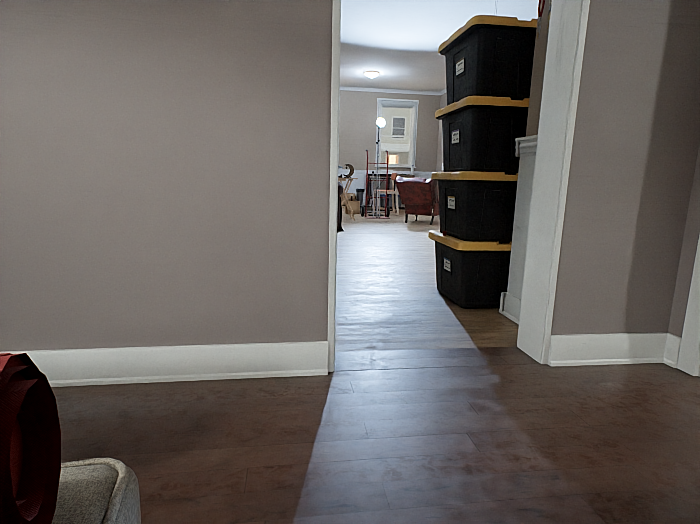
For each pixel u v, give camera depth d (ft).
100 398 4.320
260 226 4.619
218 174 4.464
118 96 4.205
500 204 7.296
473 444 3.716
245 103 4.377
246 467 3.350
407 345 5.881
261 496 3.054
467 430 3.920
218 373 4.780
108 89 4.183
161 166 4.373
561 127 4.984
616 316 5.443
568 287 5.275
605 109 4.930
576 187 5.052
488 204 7.265
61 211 4.319
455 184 7.662
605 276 5.319
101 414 4.038
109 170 4.312
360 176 35.482
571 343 5.350
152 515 2.868
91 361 4.561
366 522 2.848
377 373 5.012
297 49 4.355
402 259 12.209
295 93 4.427
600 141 4.991
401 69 28.160
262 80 4.361
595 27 4.744
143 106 4.252
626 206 5.187
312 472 3.311
